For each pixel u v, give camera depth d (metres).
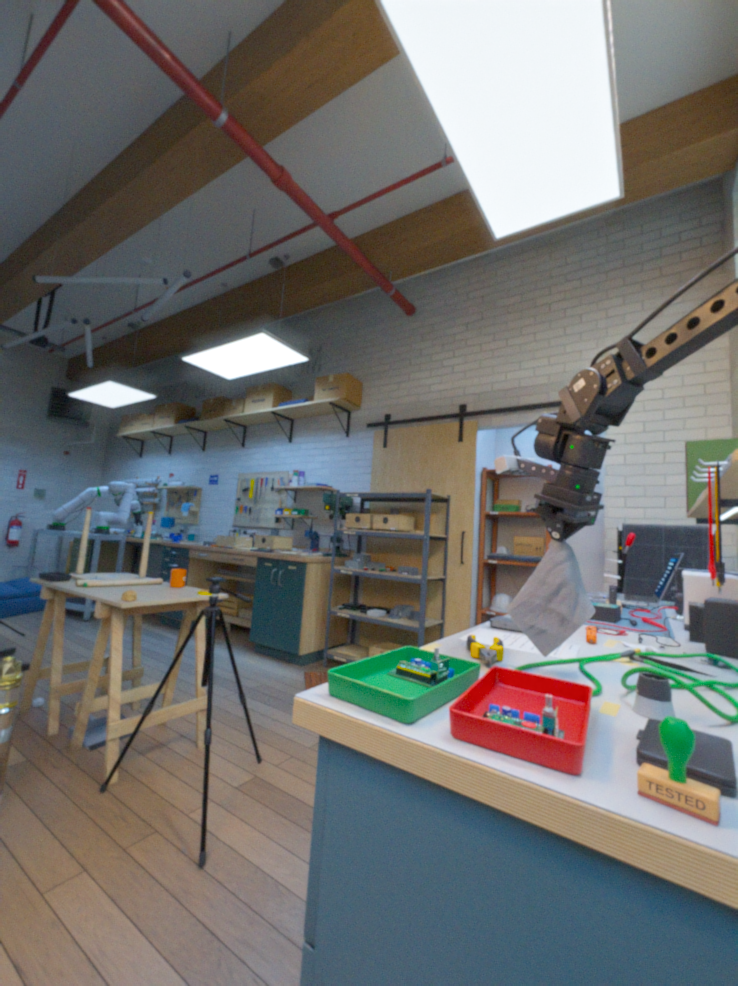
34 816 1.530
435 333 3.945
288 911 1.217
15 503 6.333
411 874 0.396
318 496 4.472
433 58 1.461
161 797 1.686
